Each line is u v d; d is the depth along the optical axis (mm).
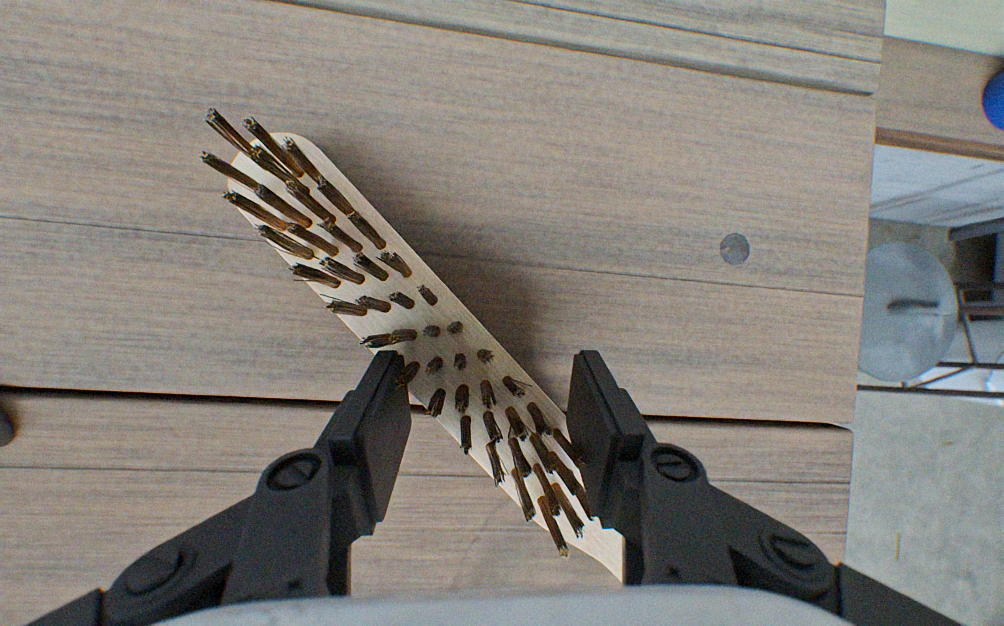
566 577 150
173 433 133
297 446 138
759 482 160
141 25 131
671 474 69
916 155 788
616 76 151
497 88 145
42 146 127
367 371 95
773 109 159
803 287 161
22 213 127
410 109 141
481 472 146
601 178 150
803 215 161
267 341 137
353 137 139
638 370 153
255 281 136
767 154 159
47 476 128
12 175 127
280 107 136
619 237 152
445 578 145
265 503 61
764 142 158
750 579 62
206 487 134
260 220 114
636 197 152
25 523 128
